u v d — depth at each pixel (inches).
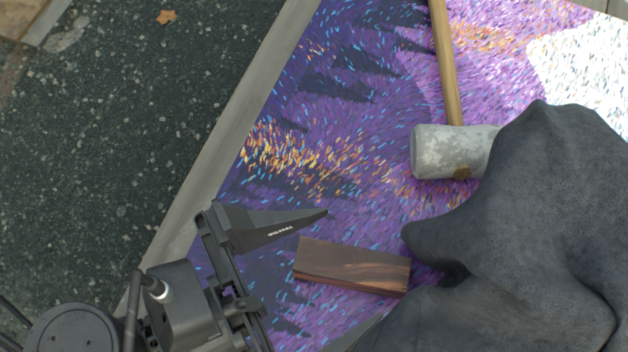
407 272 26.65
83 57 76.14
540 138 22.27
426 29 34.21
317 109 31.78
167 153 69.94
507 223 20.92
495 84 32.58
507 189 21.41
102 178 68.48
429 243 23.84
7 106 72.86
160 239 28.62
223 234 17.45
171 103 72.97
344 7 34.89
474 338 21.71
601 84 32.69
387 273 26.62
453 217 23.17
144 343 15.47
